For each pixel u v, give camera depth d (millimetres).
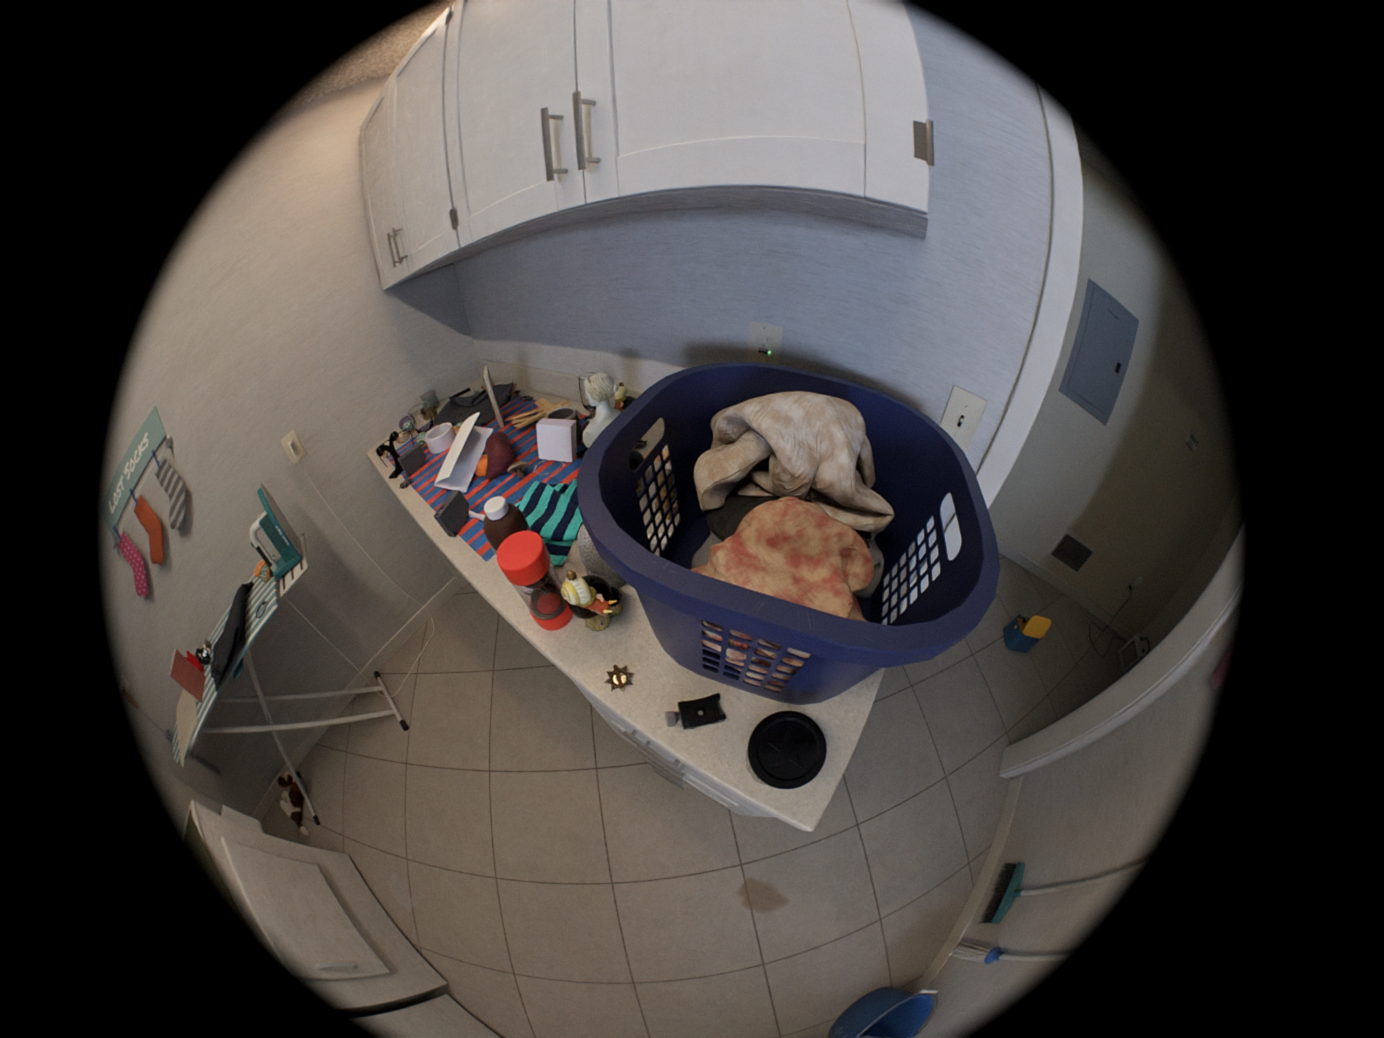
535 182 313
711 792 783
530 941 623
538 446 822
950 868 658
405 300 897
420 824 889
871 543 490
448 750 1138
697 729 434
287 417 685
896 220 235
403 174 377
